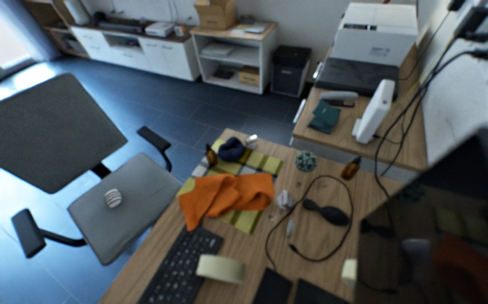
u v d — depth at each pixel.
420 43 1.072
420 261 0.227
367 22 0.957
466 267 0.172
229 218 0.599
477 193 0.183
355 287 0.369
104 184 1.030
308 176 0.669
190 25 2.286
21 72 3.092
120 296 0.497
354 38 0.942
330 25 1.683
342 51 1.006
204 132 1.871
